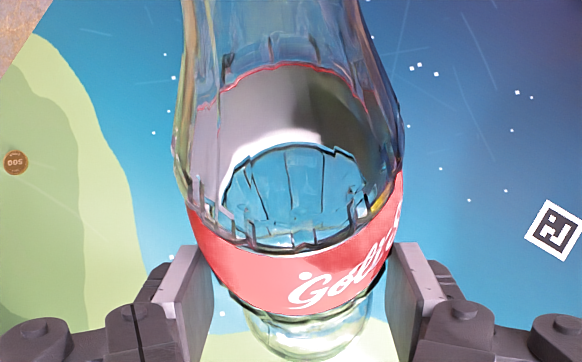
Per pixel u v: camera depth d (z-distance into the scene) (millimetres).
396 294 127
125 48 472
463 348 79
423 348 79
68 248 463
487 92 457
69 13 476
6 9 440
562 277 444
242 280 109
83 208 464
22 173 469
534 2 460
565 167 450
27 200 467
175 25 472
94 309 459
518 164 452
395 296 129
